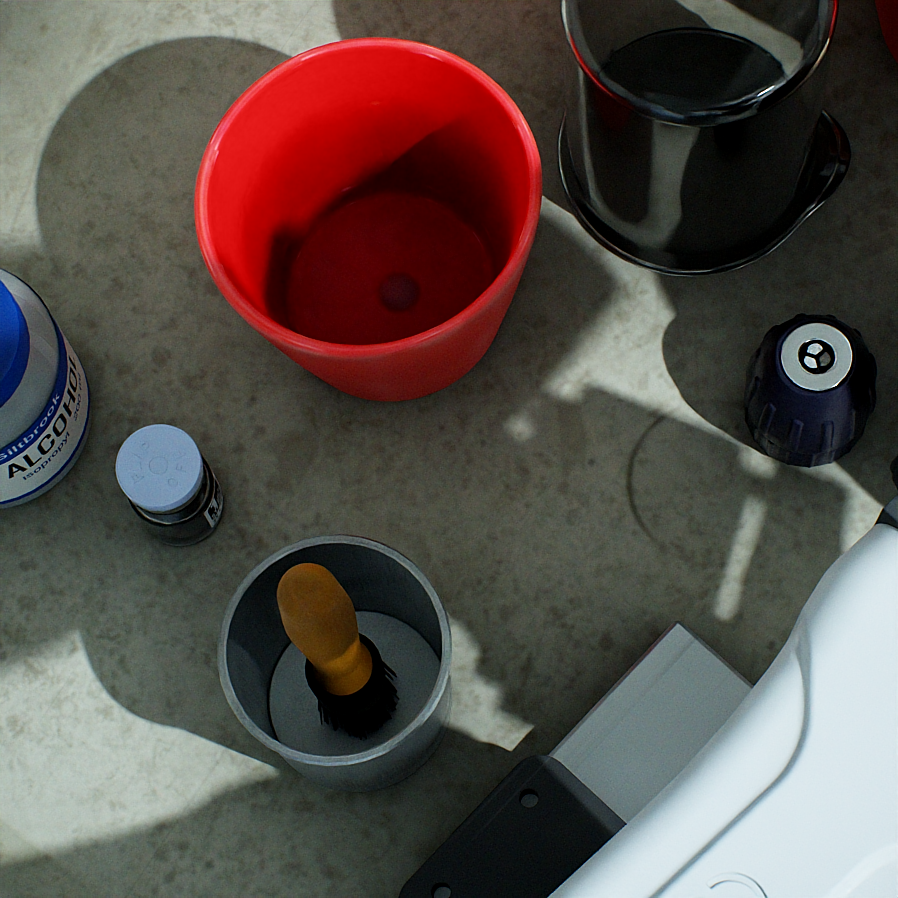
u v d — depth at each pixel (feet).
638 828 1.512
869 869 1.498
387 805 2.843
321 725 2.867
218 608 2.919
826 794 1.507
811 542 2.899
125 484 2.797
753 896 1.485
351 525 2.938
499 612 2.898
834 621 1.548
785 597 2.883
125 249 3.053
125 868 2.841
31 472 2.883
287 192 2.928
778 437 2.844
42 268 3.052
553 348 2.984
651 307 2.992
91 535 2.953
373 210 3.020
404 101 2.847
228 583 2.927
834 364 2.763
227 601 2.921
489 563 2.915
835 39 3.075
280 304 2.965
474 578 2.911
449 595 2.907
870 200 3.013
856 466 2.922
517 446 2.953
